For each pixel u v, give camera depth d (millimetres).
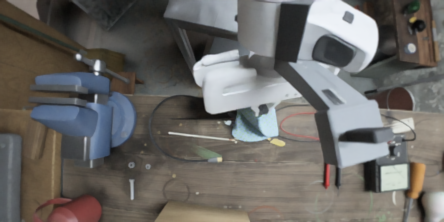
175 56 1269
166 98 356
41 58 836
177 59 1267
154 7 1296
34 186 437
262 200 346
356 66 102
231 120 356
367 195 341
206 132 356
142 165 355
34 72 805
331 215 341
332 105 83
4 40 648
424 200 319
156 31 1282
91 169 356
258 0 102
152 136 357
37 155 425
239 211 339
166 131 357
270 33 115
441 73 794
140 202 351
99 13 1109
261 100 217
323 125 86
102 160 308
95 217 327
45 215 432
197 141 355
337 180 337
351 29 97
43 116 212
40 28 808
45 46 851
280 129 353
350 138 74
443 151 341
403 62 834
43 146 440
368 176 332
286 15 97
